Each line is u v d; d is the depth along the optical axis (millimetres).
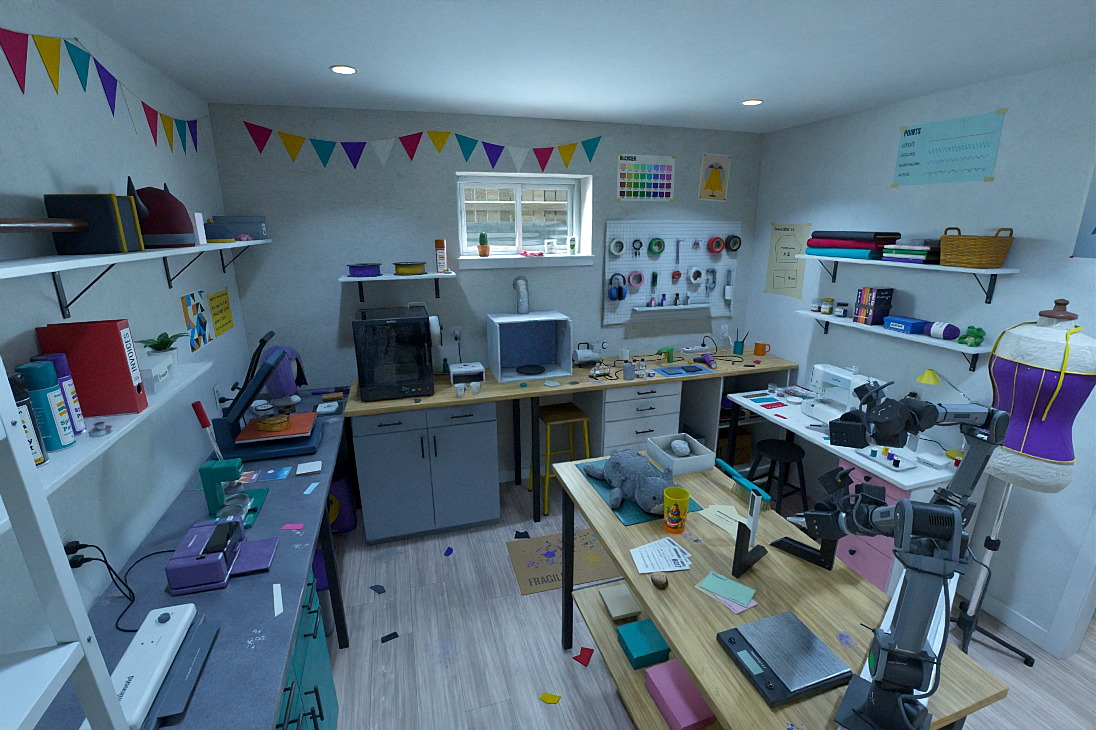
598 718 1865
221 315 2497
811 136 3124
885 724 862
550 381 3020
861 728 872
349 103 2613
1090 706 1837
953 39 1678
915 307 2581
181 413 1953
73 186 1375
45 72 1277
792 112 2855
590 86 2342
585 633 2269
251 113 2590
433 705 1919
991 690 983
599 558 2783
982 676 1016
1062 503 2024
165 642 1081
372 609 2414
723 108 2776
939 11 1459
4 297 1092
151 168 1860
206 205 2409
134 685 973
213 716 987
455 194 3011
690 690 1544
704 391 3492
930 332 2386
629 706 1581
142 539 1579
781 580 1322
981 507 2341
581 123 3119
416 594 2516
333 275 2928
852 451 2410
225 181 2638
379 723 1844
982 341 2208
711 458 1920
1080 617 1994
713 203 3546
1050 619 2089
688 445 2069
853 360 2982
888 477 2165
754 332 3818
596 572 2670
